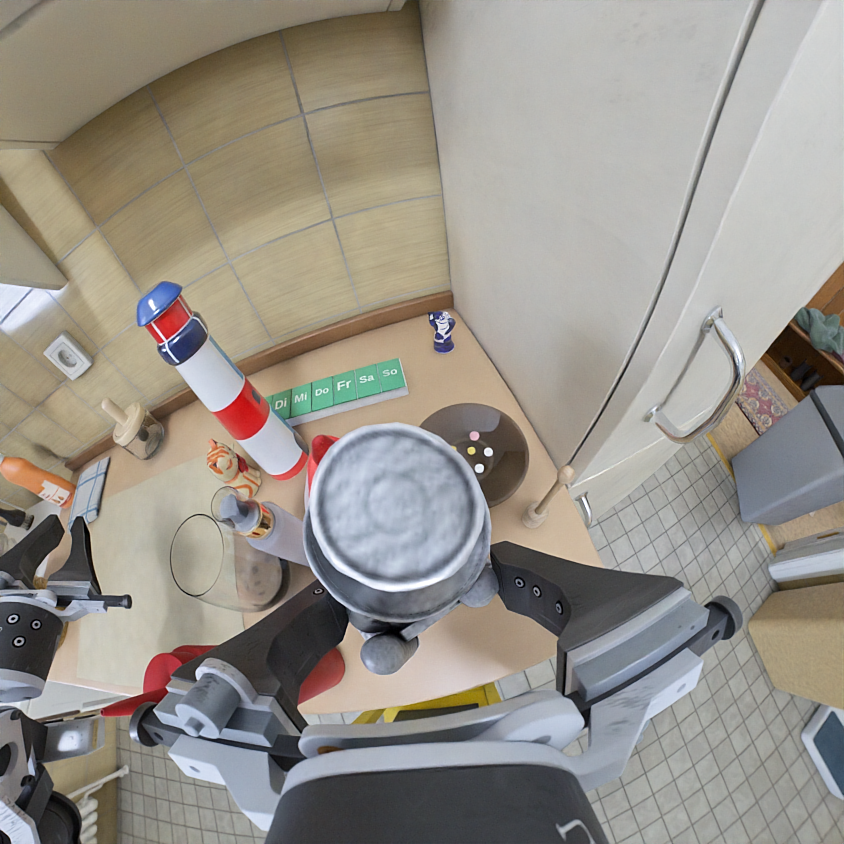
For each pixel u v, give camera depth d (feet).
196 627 0.726
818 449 1.445
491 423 1.088
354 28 0.378
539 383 0.916
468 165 0.724
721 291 0.293
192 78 0.346
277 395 1.217
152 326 0.464
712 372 0.585
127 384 1.155
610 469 0.940
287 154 0.710
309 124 0.638
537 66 0.261
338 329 1.421
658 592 0.177
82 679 0.501
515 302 0.876
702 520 2.895
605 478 1.041
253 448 0.878
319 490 0.244
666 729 1.475
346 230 1.065
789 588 1.702
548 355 0.802
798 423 1.783
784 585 1.788
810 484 1.495
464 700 2.033
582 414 0.721
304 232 1.009
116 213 0.549
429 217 1.114
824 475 1.323
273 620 0.282
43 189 0.325
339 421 1.185
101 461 1.260
